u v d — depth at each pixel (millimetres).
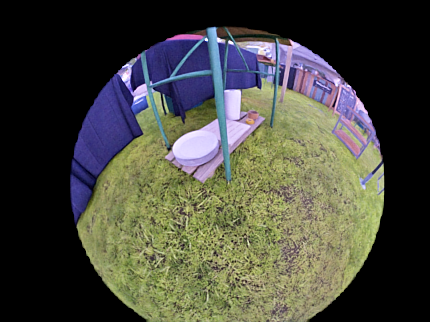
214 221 397
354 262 200
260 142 664
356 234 294
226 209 440
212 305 223
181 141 543
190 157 477
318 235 352
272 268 303
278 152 609
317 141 721
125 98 416
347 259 243
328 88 1483
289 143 651
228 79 777
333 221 377
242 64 747
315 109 1397
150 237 343
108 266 223
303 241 352
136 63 268
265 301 235
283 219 405
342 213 374
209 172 492
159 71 326
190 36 235
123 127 574
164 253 322
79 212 291
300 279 260
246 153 573
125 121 564
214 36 76
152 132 779
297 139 711
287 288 250
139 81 418
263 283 273
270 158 574
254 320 179
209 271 312
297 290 239
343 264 233
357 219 335
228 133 627
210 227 383
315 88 1821
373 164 692
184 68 416
